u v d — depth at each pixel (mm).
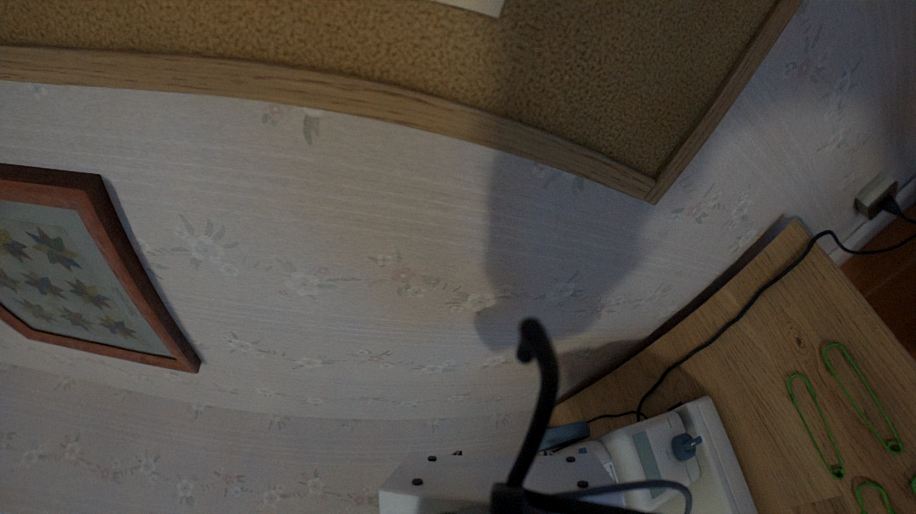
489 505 98
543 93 159
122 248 178
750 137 209
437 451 632
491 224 248
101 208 147
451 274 287
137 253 198
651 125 181
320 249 238
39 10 61
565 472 149
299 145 171
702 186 249
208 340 315
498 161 205
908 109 184
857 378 185
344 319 317
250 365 375
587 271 321
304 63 127
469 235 253
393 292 294
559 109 168
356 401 524
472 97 157
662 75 154
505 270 295
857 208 354
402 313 323
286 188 191
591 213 256
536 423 97
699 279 395
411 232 241
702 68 149
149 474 358
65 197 123
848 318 205
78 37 76
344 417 601
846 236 441
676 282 384
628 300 392
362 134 175
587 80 155
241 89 122
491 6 120
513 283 314
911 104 178
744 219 303
